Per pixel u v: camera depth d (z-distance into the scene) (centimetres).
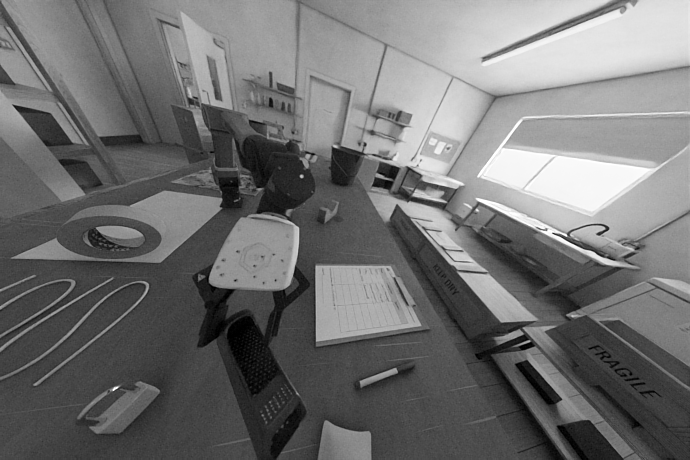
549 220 251.1
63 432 18.3
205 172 82.7
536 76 251.9
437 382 31.5
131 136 284.6
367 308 40.8
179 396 22.4
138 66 264.0
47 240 35.4
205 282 19.4
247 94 302.4
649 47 160.2
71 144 135.0
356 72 302.8
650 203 177.1
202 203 60.5
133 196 54.3
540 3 150.4
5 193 107.1
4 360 21.3
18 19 97.5
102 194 51.4
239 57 272.1
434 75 320.5
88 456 17.6
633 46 163.8
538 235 208.8
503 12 168.9
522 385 99.5
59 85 115.5
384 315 40.4
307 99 317.1
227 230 52.0
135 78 271.6
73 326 25.5
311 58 283.8
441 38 232.0
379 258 59.7
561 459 78.3
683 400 57.8
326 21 260.0
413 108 351.2
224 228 52.4
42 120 119.8
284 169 19.0
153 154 274.3
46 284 28.8
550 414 90.3
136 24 238.6
